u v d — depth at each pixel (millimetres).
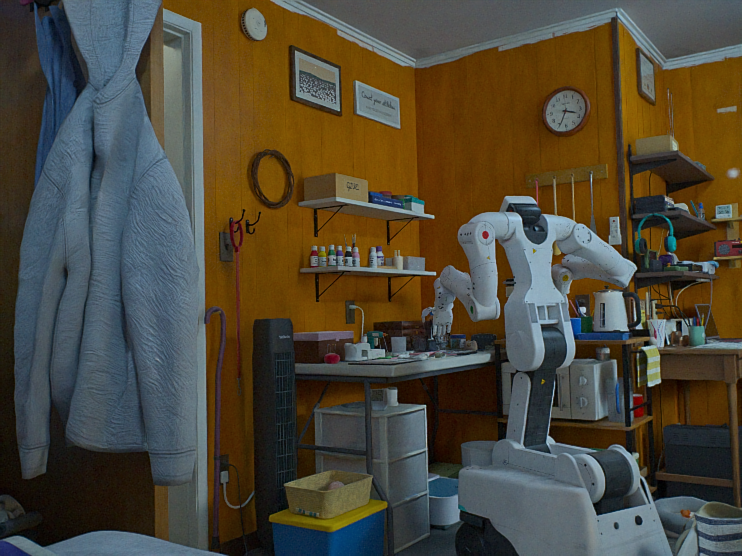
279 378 2755
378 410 2921
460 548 2598
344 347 3105
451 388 3959
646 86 3843
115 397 1428
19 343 1449
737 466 3187
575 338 3237
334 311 3432
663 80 4258
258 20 3033
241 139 2982
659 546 2296
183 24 2747
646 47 3928
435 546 2900
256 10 3040
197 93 2785
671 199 3508
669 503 3133
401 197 3651
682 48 4053
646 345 3322
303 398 3218
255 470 2790
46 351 1403
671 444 3401
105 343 1408
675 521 2909
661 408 3835
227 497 2820
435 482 3479
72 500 1653
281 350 2764
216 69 2887
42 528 1719
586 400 3137
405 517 3203
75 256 1399
